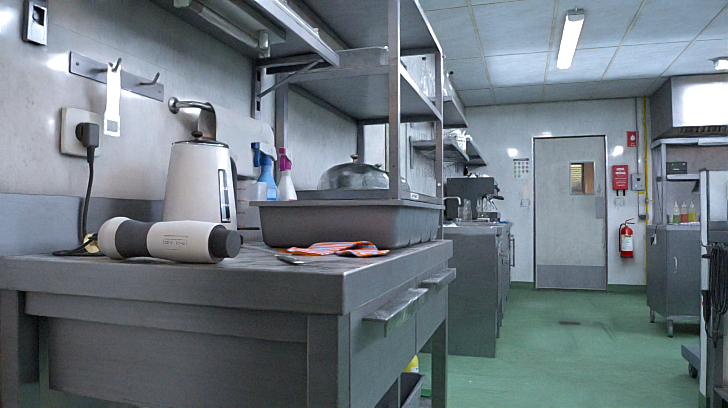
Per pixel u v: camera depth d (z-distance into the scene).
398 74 1.555
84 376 0.748
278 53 1.474
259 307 0.597
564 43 4.184
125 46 1.036
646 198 6.216
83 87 0.934
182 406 0.690
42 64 0.848
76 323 0.755
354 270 0.599
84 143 0.897
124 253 0.697
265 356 0.651
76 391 0.753
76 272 0.689
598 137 6.518
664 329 4.169
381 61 1.630
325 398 0.580
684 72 5.207
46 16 0.838
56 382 0.767
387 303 0.774
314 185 1.994
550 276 6.667
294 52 1.466
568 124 6.589
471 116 6.994
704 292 2.216
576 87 5.926
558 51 4.632
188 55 1.240
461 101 6.701
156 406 0.704
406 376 2.094
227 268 0.613
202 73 1.296
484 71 5.325
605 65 5.039
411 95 1.980
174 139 1.190
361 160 2.495
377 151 3.580
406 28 2.138
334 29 2.152
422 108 2.216
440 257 1.208
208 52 1.320
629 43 4.376
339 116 2.270
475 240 3.461
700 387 2.359
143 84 1.071
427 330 1.108
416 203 1.028
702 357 2.344
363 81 1.777
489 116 6.916
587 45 4.458
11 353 0.745
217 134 1.210
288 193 1.484
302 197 1.676
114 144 1.010
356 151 2.497
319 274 0.573
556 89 6.035
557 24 3.982
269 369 0.649
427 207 1.144
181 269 0.633
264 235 1.022
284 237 1.007
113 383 0.730
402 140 3.577
